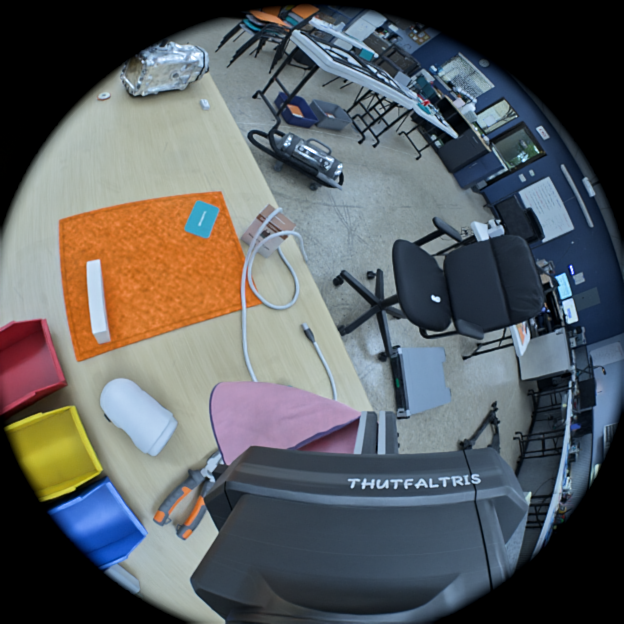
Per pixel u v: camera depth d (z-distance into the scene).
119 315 0.391
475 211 4.356
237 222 0.568
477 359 2.667
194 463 0.400
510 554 0.957
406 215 2.564
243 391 0.276
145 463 0.355
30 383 0.269
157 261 0.449
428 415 1.952
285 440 0.195
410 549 0.052
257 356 0.519
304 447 0.219
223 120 0.624
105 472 0.311
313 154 1.632
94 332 0.306
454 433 2.112
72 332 0.336
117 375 0.370
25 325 0.255
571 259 4.212
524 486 2.533
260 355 0.523
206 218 0.523
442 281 1.511
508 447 2.837
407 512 0.065
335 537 0.060
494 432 2.618
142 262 0.432
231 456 0.237
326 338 0.618
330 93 2.685
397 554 0.051
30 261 0.302
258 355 0.520
